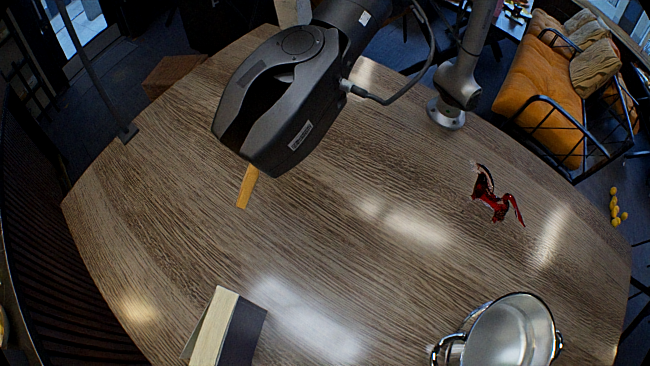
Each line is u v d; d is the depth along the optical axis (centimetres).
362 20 23.5
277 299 46.8
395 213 55.0
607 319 37.5
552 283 45.6
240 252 50.9
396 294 47.2
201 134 65.0
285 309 45.9
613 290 41.2
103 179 58.6
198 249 50.9
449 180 58.8
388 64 192.4
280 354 41.8
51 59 161.7
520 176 59.6
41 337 30.8
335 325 44.6
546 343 33.0
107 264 47.7
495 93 183.1
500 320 42.9
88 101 185.8
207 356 26.2
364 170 59.9
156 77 161.0
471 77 54.7
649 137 131.2
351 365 40.9
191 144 63.5
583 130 84.1
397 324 44.4
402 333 43.5
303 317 45.2
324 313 45.6
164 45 218.1
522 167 61.0
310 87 20.4
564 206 55.2
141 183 58.1
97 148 156.7
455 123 65.5
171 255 50.0
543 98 93.2
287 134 21.2
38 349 20.3
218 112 22.0
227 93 21.9
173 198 56.3
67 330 43.8
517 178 59.3
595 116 185.8
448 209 55.4
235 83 21.7
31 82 140.0
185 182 58.3
